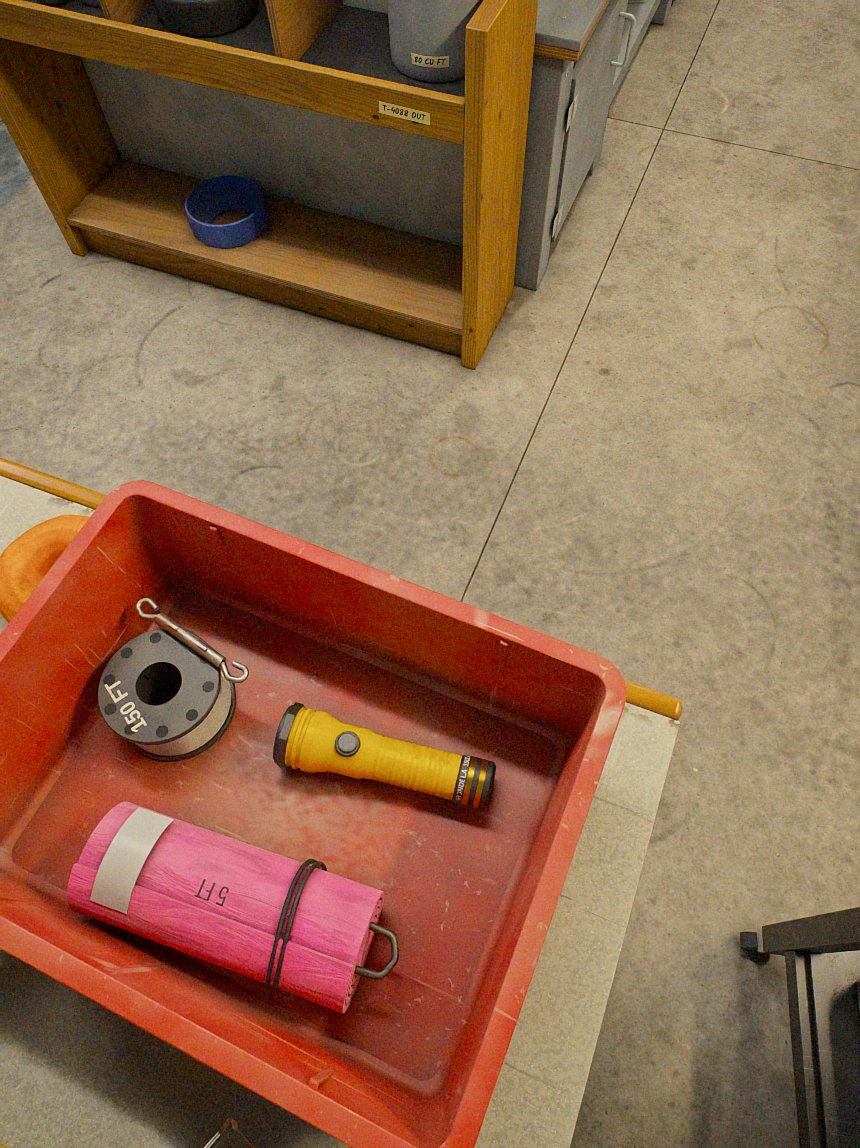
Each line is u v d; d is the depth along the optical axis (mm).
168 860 461
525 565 1658
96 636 536
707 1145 1181
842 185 2208
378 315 1930
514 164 1643
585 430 1823
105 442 1840
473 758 512
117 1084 457
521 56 1448
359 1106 366
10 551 589
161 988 406
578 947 485
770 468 1760
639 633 1577
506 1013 369
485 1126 443
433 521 1715
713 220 2153
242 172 2031
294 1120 447
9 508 650
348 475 1779
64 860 513
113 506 511
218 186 2022
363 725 551
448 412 1858
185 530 532
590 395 1872
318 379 1917
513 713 548
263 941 437
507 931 451
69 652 515
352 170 1893
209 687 518
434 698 559
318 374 1925
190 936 446
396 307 1861
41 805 530
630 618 1594
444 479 1767
